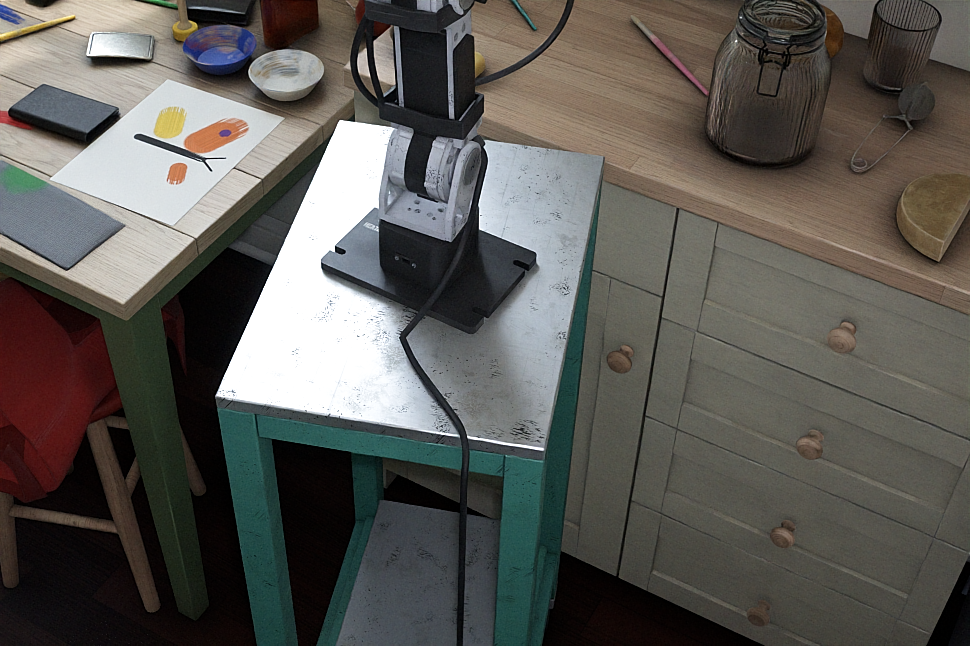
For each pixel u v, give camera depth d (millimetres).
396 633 1724
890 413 1599
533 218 1421
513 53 1710
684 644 2094
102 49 1882
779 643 1980
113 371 1741
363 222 1394
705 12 1795
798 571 1859
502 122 1604
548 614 2067
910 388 1560
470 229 1273
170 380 1774
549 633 2102
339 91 1847
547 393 1243
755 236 1539
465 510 1224
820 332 1588
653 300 1682
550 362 1272
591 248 1551
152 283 1574
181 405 2417
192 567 2022
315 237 1389
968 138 1611
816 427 1685
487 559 1810
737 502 1847
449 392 1241
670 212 1581
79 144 1747
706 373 1725
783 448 1726
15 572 2109
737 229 1520
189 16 1958
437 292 1269
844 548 1795
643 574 2044
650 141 1586
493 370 1262
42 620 2089
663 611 2137
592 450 1923
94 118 1764
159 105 1812
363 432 1228
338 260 1351
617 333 1751
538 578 1912
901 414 1592
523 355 1277
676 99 1649
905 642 1837
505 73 1255
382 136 1515
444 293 1322
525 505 1253
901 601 1791
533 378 1256
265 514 1340
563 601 2145
